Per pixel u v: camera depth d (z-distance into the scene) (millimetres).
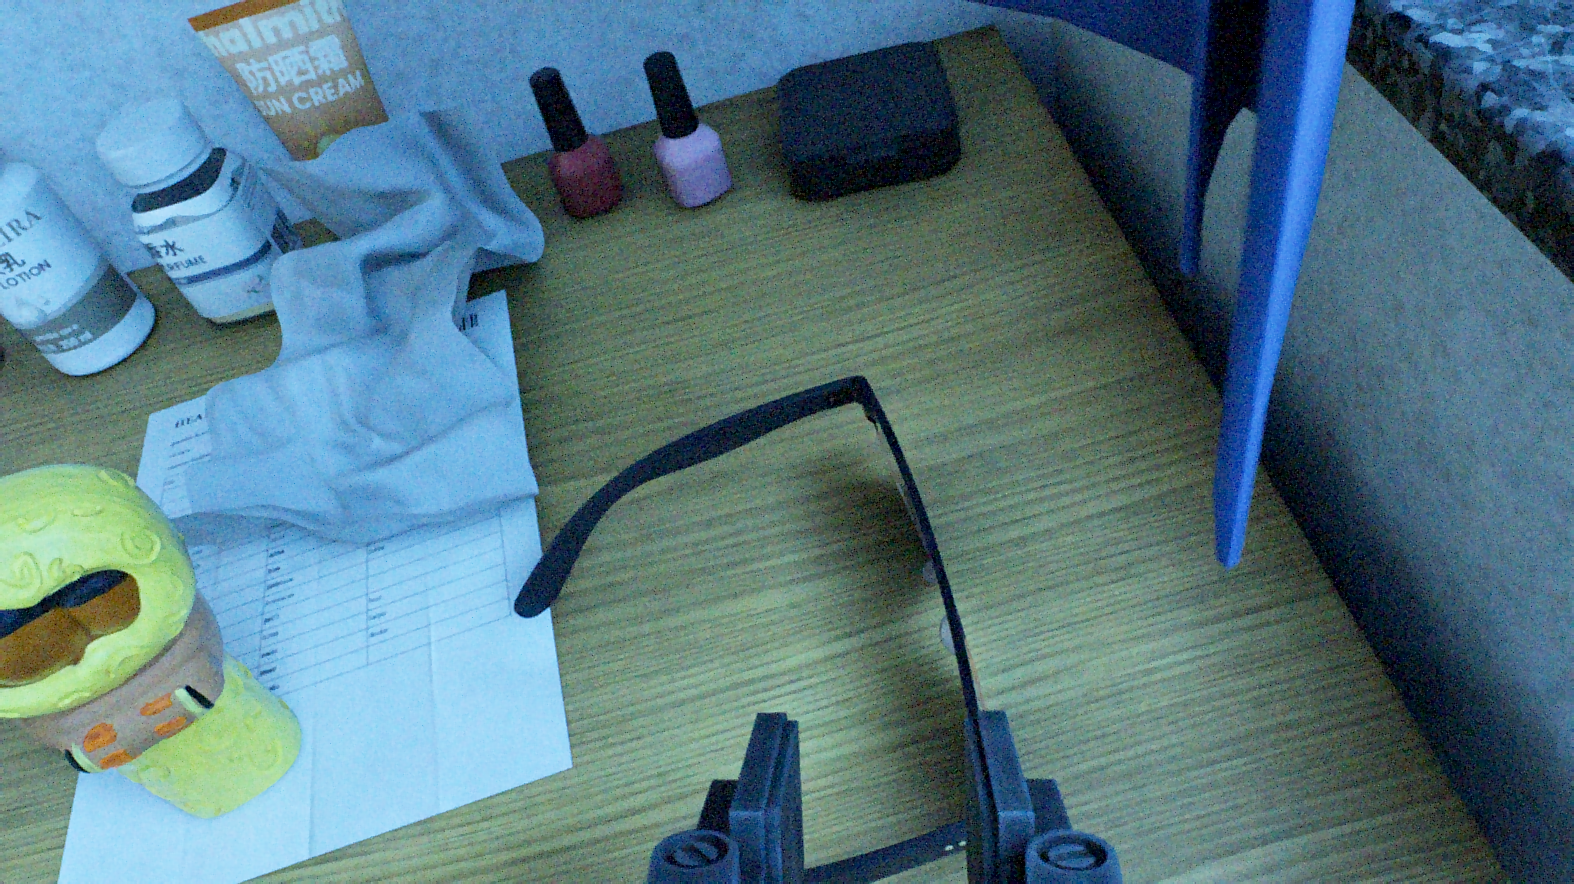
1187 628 313
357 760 345
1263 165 71
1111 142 513
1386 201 291
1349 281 323
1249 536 328
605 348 448
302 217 573
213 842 337
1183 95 411
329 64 449
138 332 519
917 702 317
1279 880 266
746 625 347
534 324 468
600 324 459
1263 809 277
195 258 484
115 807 354
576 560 379
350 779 341
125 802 354
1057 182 453
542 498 402
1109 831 282
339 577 398
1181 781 286
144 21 489
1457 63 202
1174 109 424
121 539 269
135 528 273
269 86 452
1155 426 362
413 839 324
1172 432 359
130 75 505
